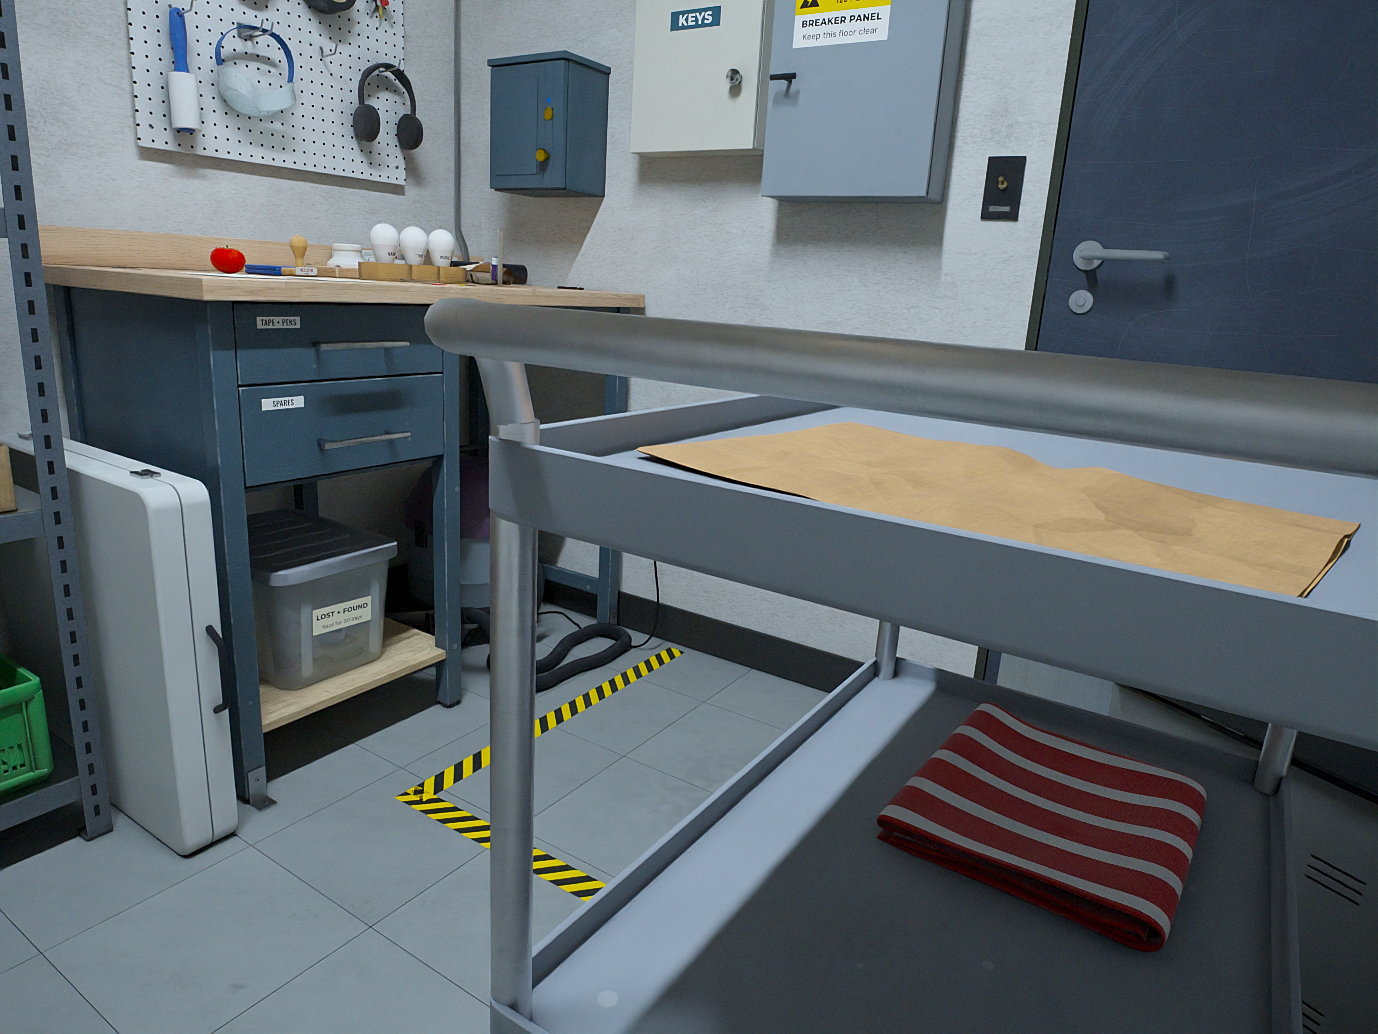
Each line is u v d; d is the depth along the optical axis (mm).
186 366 1374
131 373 1477
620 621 2402
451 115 2275
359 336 1524
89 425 1601
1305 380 200
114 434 1552
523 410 421
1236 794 823
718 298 2064
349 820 1490
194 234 1789
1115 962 600
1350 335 1424
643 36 1949
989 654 1861
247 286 1308
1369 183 1374
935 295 1786
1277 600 255
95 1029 1050
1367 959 968
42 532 1252
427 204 2266
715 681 2108
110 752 1444
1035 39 1598
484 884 1356
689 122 1926
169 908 1258
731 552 358
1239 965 603
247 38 1777
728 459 494
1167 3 1477
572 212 2252
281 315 1395
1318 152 1402
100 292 1488
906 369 244
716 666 2191
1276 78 1414
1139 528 406
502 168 2136
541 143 2059
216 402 1332
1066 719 941
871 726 915
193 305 1331
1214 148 1479
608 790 1629
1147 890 636
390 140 2112
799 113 1754
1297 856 1028
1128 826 726
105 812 1401
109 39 1591
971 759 808
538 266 2347
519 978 506
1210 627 266
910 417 753
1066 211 1624
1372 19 1334
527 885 494
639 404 2247
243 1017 1084
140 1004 1091
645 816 1557
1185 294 1543
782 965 582
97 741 1370
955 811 735
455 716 1864
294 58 1872
